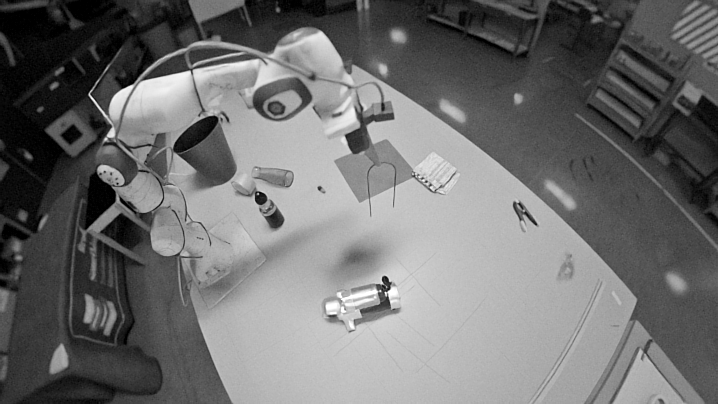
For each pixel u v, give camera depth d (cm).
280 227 100.4
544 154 235.0
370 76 165.1
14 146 203.9
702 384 74.9
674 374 44.5
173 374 129.9
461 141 123.6
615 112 261.3
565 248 86.2
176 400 118.4
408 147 122.4
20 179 208.4
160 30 502.5
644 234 168.3
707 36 110.7
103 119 363.9
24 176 219.0
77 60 221.7
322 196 108.2
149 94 31.6
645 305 130.6
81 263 121.7
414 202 104.0
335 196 107.8
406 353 71.2
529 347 67.1
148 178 50.4
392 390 64.5
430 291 82.6
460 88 308.4
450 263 87.9
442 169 107.3
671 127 204.7
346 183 111.5
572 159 229.7
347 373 68.3
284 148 127.3
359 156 120.2
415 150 121.0
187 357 139.1
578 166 223.6
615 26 390.9
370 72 339.7
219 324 77.3
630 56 209.9
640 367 51.1
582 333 65.6
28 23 241.8
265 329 76.9
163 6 700.9
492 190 105.2
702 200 178.2
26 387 50.0
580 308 71.3
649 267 148.5
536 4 297.9
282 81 36.2
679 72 152.4
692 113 147.0
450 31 443.1
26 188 219.0
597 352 60.3
